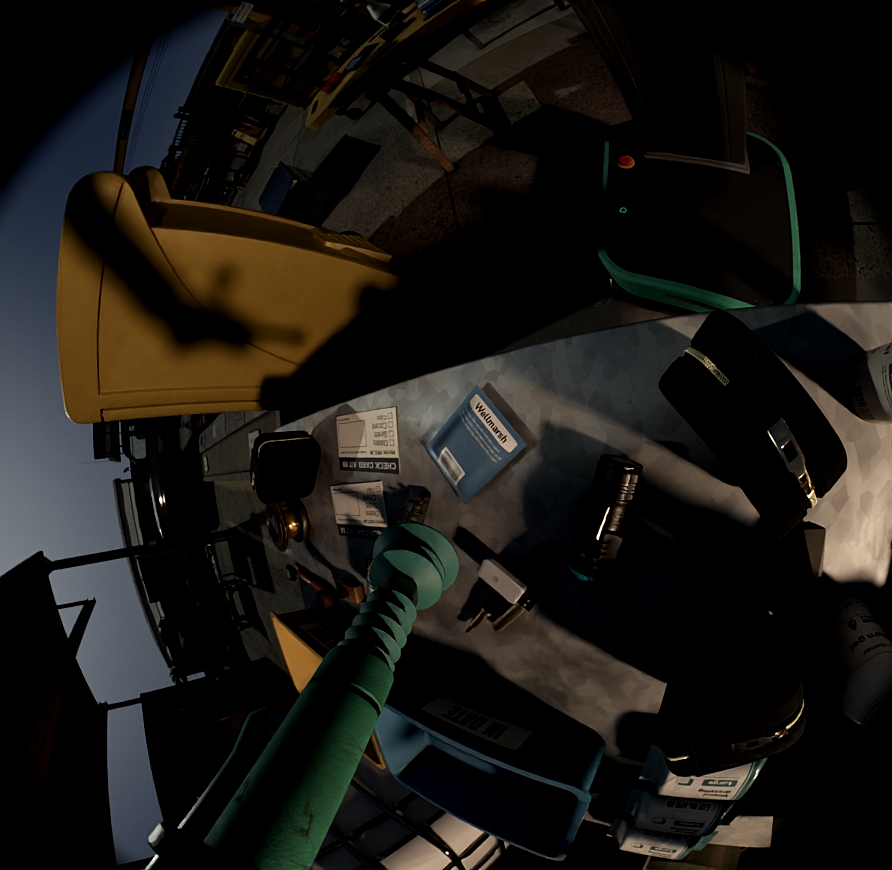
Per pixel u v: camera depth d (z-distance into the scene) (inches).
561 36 18.15
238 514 146.29
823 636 3.44
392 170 51.66
